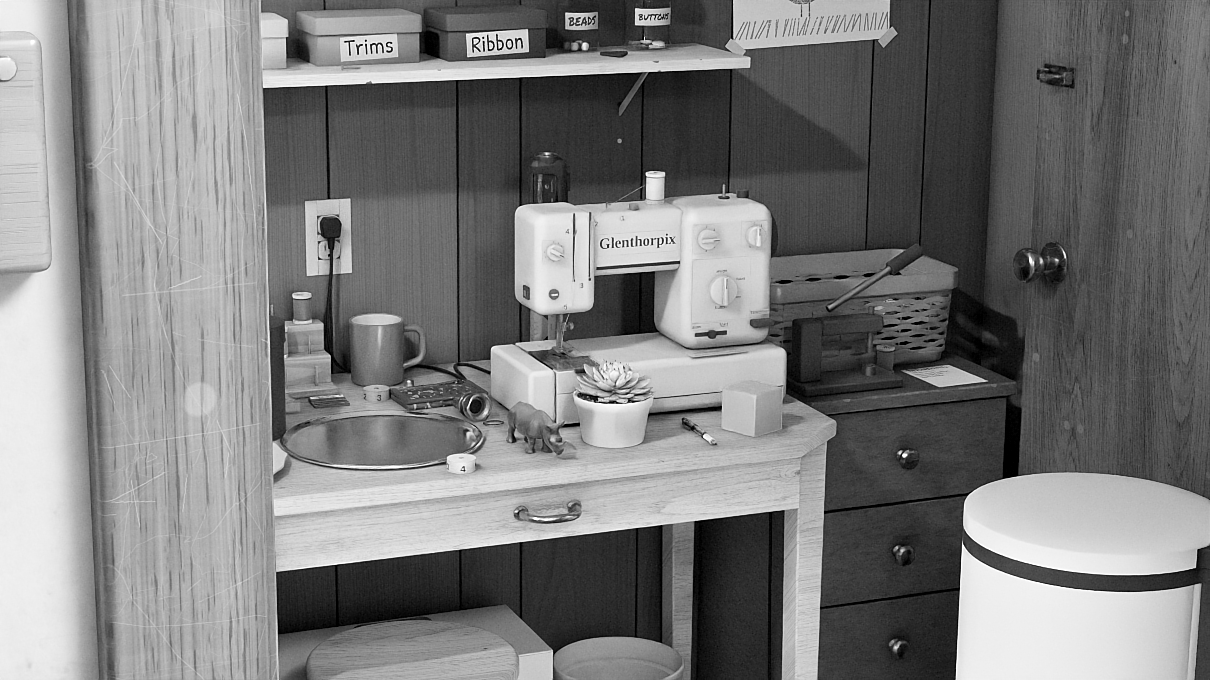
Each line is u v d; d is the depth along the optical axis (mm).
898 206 3756
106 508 736
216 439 748
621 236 3172
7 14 705
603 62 3294
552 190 3295
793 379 3444
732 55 3394
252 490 759
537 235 3121
